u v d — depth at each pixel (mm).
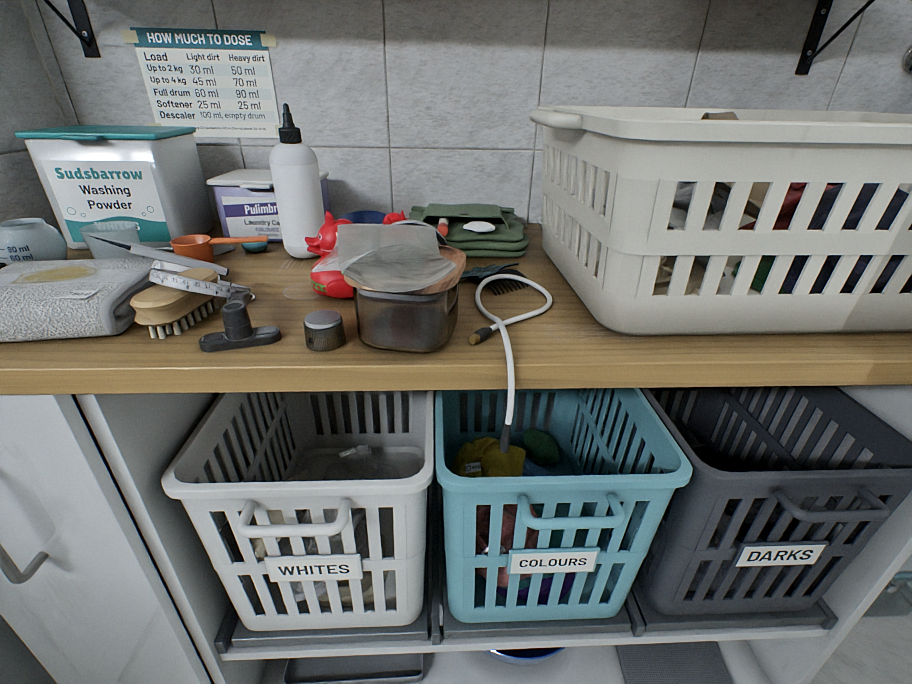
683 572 651
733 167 359
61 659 621
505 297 537
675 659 882
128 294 453
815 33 717
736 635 725
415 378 408
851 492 572
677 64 733
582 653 902
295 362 402
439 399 664
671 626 714
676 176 361
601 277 439
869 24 718
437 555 800
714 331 452
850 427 680
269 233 698
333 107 740
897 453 612
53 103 710
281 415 893
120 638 603
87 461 454
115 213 635
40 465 452
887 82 760
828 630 731
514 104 750
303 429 988
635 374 417
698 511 588
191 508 534
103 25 674
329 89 727
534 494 546
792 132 340
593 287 465
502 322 445
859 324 456
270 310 494
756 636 729
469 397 978
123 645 611
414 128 761
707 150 350
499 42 707
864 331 470
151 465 524
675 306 430
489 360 411
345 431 1056
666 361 415
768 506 579
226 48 692
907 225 398
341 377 404
